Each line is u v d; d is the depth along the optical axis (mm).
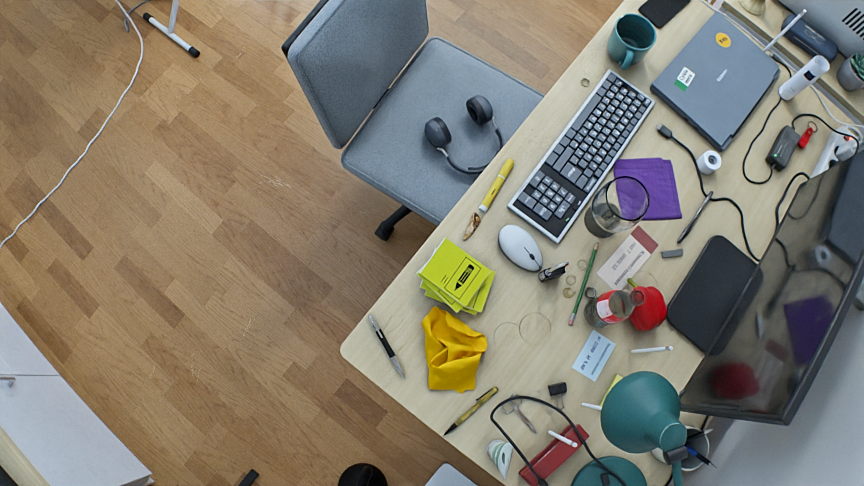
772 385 639
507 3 2005
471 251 1062
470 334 1014
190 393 1709
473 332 1019
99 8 2018
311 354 1739
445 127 1318
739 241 1068
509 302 1042
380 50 1231
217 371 1725
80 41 1985
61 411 1453
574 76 1140
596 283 1050
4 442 1110
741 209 1082
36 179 1862
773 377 649
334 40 1038
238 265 1796
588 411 1000
